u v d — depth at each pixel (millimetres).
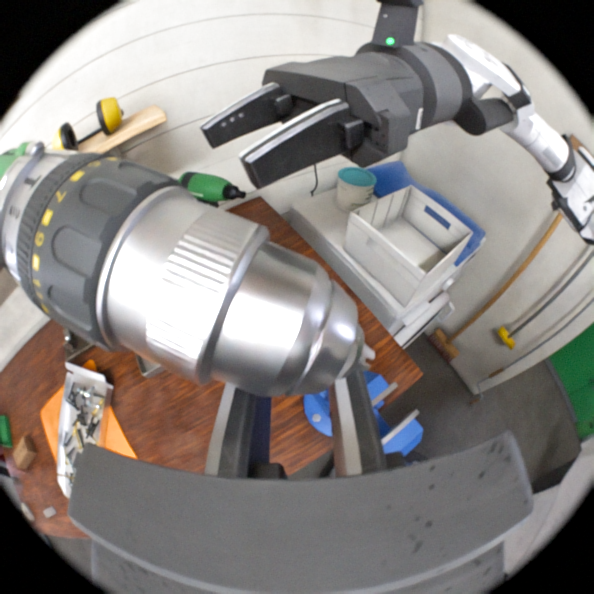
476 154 652
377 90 85
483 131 132
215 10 213
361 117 98
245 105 126
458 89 106
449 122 192
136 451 377
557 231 482
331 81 91
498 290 865
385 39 89
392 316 634
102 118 216
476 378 1190
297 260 58
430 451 1106
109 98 208
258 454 58
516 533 98
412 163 955
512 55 187
